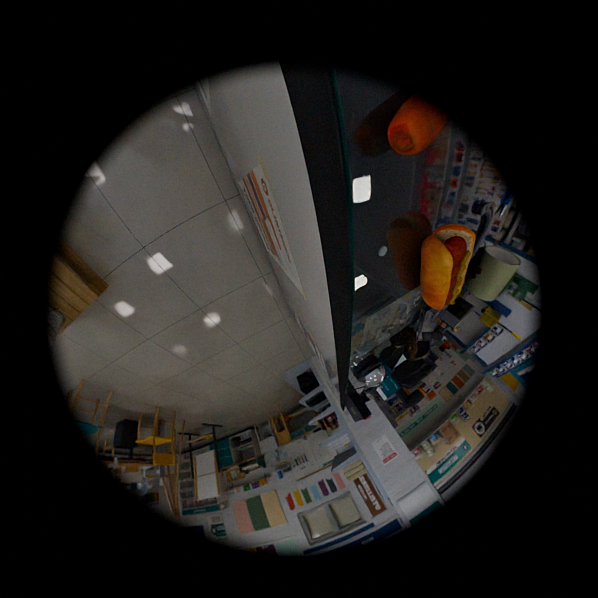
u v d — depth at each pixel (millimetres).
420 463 2667
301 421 4301
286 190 226
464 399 3080
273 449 3825
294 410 4574
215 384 1938
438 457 2585
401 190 103
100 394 1197
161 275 890
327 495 2806
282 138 148
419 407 3418
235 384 2134
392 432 1514
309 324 763
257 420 3885
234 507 2875
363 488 2709
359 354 306
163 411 1899
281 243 457
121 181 496
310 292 425
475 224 194
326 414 1893
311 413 4390
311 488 3006
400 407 3644
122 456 2461
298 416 4424
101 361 1002
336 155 71
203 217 803
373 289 176
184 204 716
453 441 2530
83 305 618
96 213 510
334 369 699
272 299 1418
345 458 1717
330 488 2910
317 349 977
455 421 2807
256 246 1054
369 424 1660
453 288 156
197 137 537
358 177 86
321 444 1659
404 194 107
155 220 694
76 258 546
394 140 58
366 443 1527
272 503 2871
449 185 117
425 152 86
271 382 2548
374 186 94
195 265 957
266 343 1797
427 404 3536
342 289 160
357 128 65
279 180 228
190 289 1041
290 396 3474
